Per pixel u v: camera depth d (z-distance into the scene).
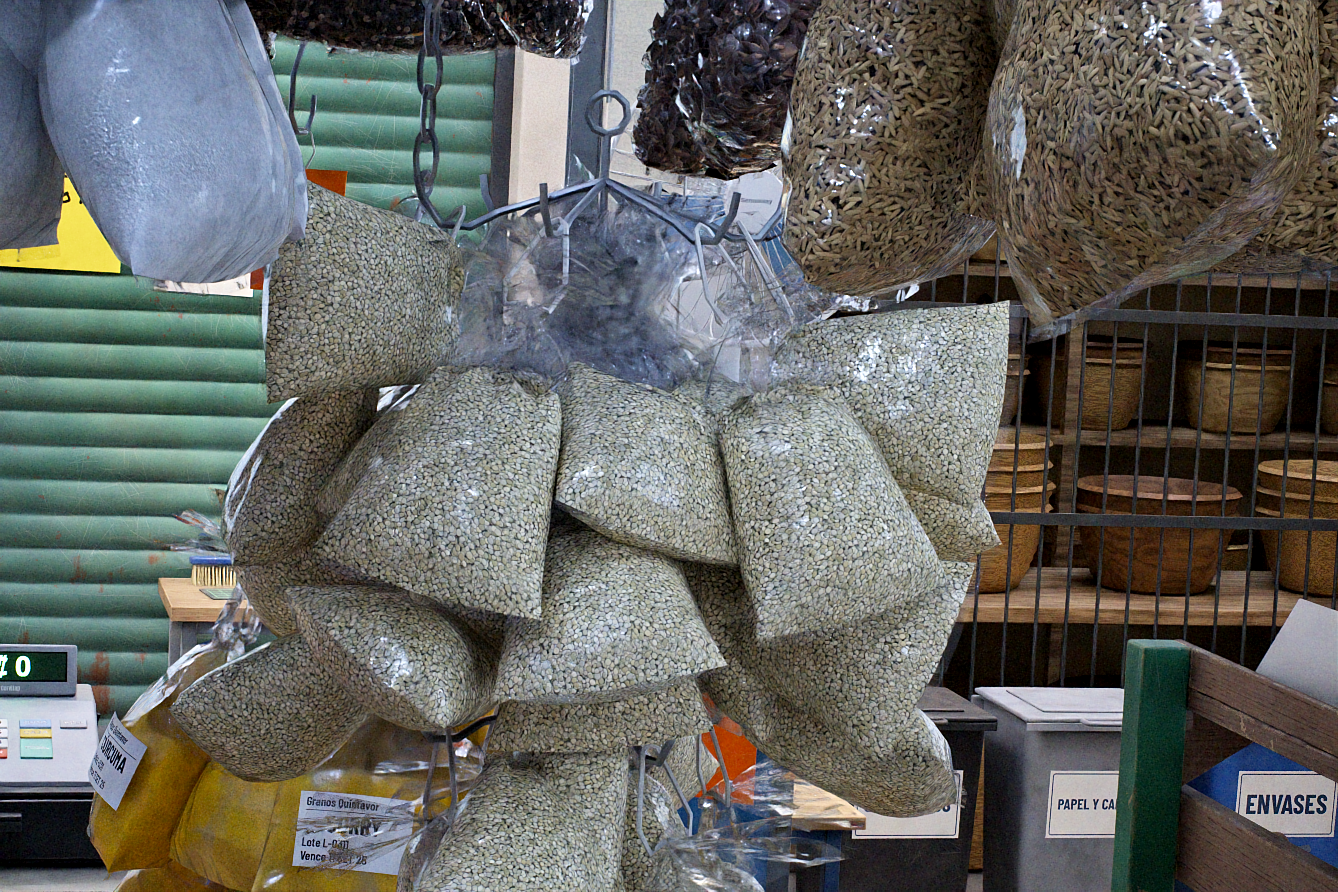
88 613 6.526
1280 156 0.595
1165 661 2.336
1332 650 2.223
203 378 6.529
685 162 1.416
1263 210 0.618
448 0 1.717
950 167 0.767
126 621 6.540
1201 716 2.358
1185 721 2.346
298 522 1.127
